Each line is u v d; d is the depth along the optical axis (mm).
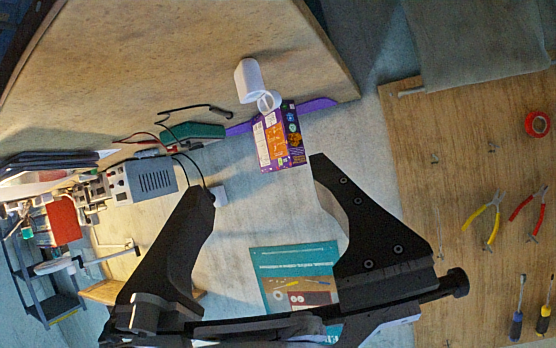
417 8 487
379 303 93
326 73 376
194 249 155
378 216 113
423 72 510
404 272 93
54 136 307
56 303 1572
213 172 875
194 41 197
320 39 252
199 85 306
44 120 242
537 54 396
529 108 470
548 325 490
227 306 953
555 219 471
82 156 449
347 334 89
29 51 124
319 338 81
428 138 587
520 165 500
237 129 700
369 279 95
